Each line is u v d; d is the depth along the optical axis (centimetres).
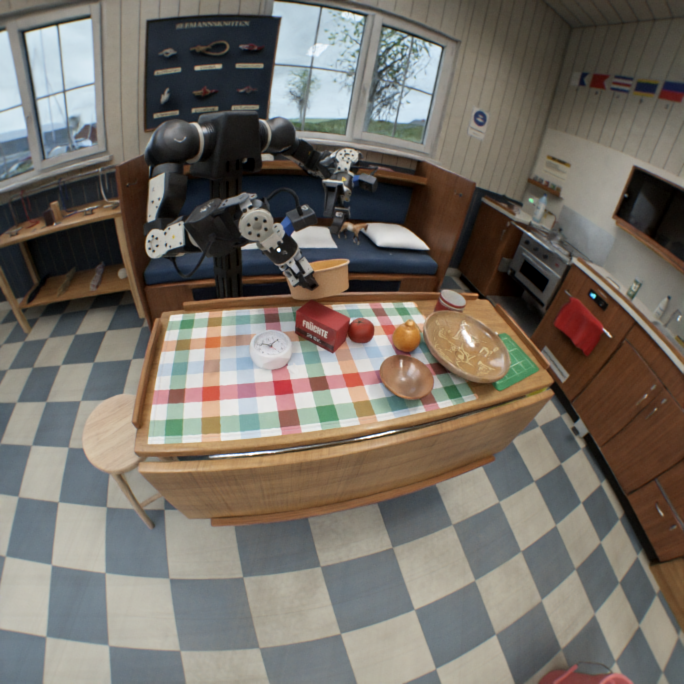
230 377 58.2
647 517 80.6
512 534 100.2
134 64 86.1
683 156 68.3
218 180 58.3
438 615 73.9
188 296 150.9
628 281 135.7
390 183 190.8
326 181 56.8
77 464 91.9
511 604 73.9
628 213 111.3
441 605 77.2
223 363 60.6
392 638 67.1
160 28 74.9
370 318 79.5
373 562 91.6
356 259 167.8
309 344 68.8
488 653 58.3
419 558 93.5
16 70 52.4
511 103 153.1
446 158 188.4
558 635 57.7
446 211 168.1
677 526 61.4
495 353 69.8
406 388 61.9
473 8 92.7
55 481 81.2
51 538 62.6
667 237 96.6
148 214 45.7
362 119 158.7
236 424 50.6
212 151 49.5
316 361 65.2
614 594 65.0
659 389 87.7
